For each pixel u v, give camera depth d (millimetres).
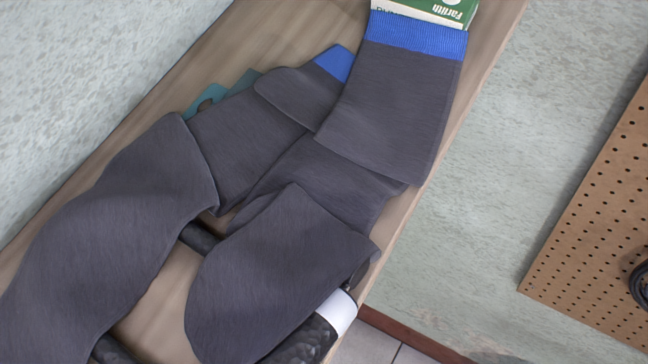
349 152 490
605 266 946
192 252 466
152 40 526
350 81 551
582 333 1164
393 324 1590
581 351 1215
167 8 526
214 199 466
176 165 491
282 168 493
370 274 456
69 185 498
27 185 464
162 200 465
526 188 939
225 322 432
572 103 776
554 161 867
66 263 443
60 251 447
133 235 461
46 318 420
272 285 424
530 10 708
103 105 504
